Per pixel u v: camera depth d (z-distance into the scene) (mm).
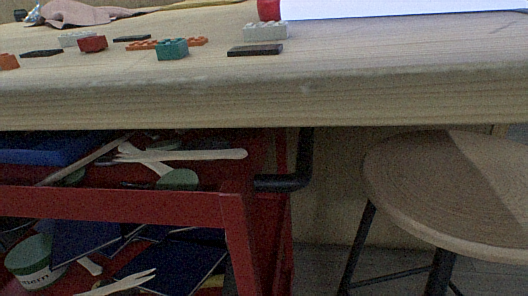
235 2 590
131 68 184
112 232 578
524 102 131
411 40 174
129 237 600
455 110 138
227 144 456
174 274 553
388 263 1038
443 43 161
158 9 658
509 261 353
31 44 341
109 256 576
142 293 587
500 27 181
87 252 559
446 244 376
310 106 149
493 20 201
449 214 403
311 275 1027
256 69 153
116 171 442
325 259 1078
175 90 158
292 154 970
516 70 126
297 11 286
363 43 180
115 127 177
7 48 331
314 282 1003
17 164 493
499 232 369
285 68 149
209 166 428
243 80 149
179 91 158
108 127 178
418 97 138
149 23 417
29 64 231
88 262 659
